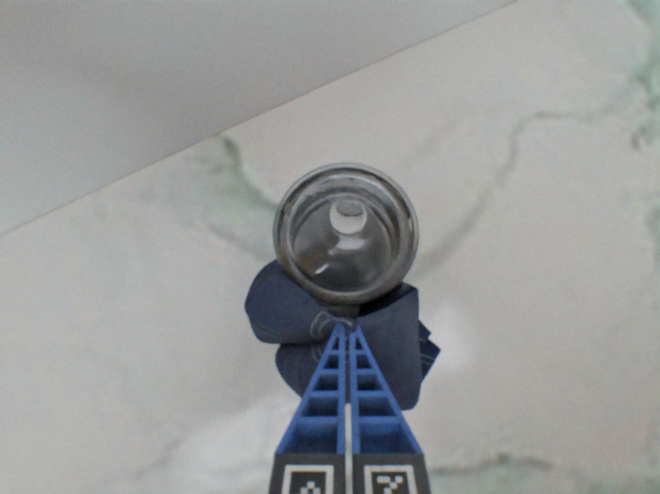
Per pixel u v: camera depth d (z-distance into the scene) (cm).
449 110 38.1
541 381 33.6
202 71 29.3
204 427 33.0
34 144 27.9
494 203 36.4
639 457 32.4
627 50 39.3
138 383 33.6
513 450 32.6
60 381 33.7
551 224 36.1
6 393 33.5
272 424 33.0
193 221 36.2
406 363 26.1
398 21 34.7
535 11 40.1
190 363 33.9
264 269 28.4
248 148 37.5
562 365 33.8
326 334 23.2
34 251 35.7
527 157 37.2
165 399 33.4
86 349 34.1
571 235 35.9
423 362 33.1
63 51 22.5
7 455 32.6
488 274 35.2
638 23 39.9
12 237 36.0
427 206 36.4
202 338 34.3
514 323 34.5
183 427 33.0
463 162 37.1
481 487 32.1
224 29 26.6
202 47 27.2
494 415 33.1
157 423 33.0
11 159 28.1
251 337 34.3
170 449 32.7
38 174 31.0
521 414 33.1
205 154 37.4
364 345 17.0
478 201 36.5
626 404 33.2
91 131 29.5
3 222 34.4
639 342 34.1
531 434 32.8
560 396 33.3
